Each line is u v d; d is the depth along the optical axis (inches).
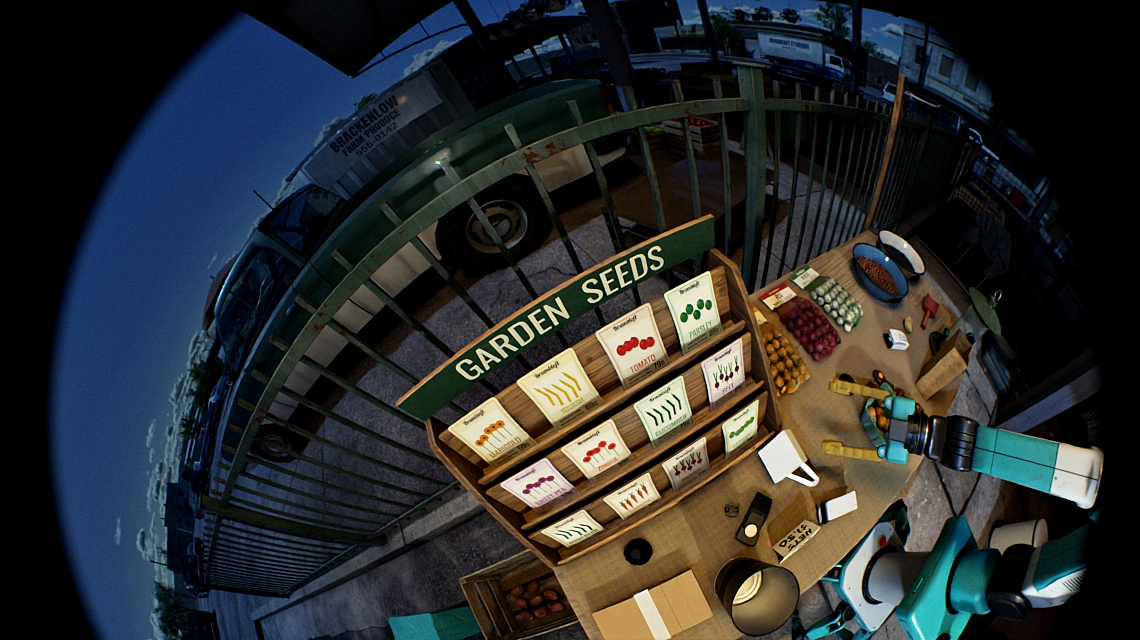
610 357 16.41
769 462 19.35
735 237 57.06
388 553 57.96
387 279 66.88
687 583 18.77
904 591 13.10
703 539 20.49
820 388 20.81
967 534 7.33
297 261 46.71
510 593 51.84
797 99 12.05
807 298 23.67
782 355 21.47
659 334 16.37
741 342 16.44
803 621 33.55
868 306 20.71
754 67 8.87
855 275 22.21
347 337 20.63
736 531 19.85
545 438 18.87
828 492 17.99
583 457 18.29
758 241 31.01
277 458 88.18
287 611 71.96
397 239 16.59
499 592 51.11
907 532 21.06
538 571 52.03
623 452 19.18
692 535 20.86
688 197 51.00
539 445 17.50
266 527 32.37
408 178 47.09
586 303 15.04
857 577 22.29
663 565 20.72
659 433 19.11
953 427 6.48
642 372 17.69
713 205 48.26
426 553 60.39
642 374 17.79
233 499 22.66
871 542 23.05
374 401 28.01
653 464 20.34
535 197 67.39
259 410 18.51
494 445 17.72
